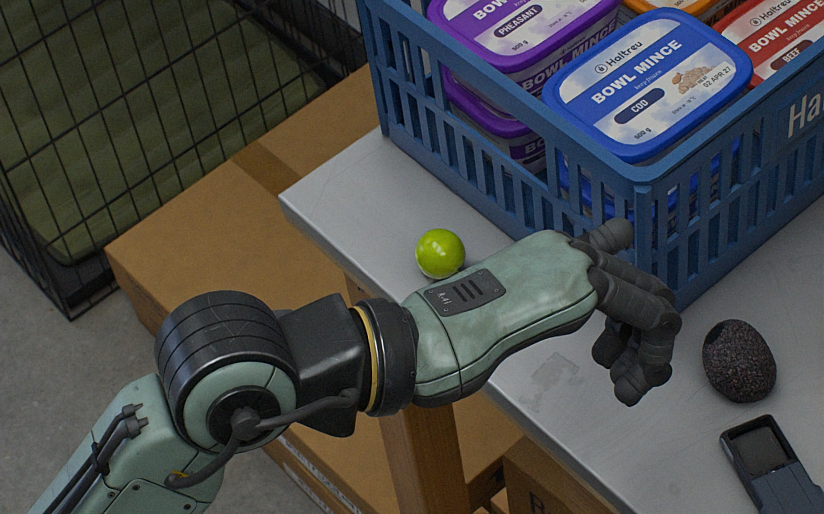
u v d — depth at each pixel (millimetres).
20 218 2488
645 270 1100
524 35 1179
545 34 1178
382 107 1297
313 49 2647
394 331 878
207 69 2641
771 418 1099
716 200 1124
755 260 1204
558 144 1092
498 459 1958
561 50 1188
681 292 1162
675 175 1056
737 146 1178
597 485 1109
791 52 1235
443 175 1276
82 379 2314
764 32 1251
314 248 2196
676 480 1094
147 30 2719
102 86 2647
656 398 1138
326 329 880
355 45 2568
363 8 1215
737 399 1120
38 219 2478
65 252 2435
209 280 2181
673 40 1159
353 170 1307
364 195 1289
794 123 1131
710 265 1169
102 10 2771
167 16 2735
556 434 1129
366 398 886
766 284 1189
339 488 2001
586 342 1175
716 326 1133
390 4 1174
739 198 1142
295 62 2638
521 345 897
